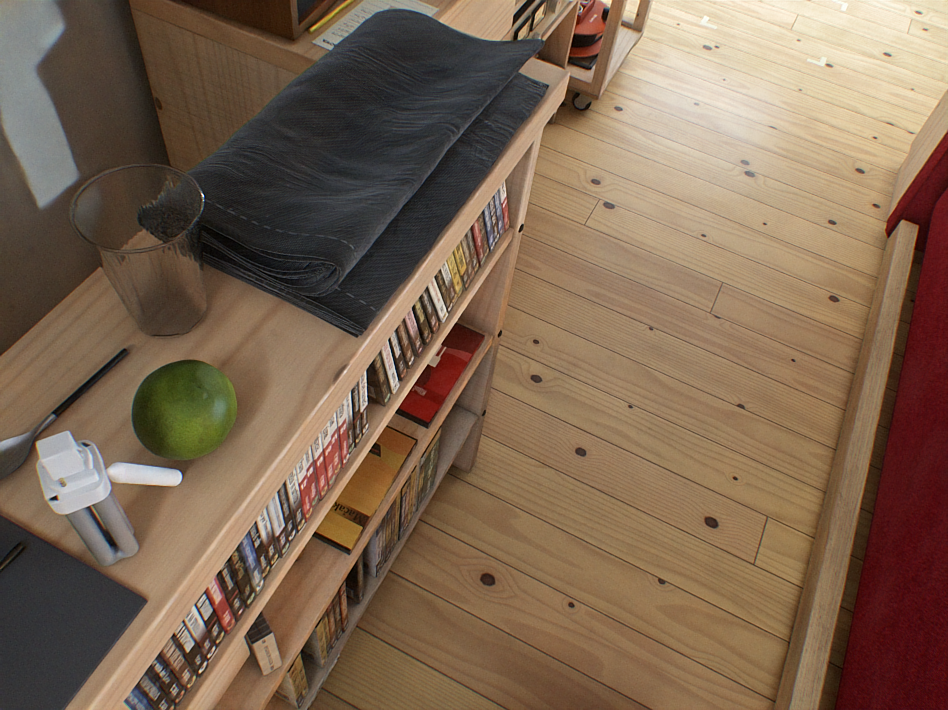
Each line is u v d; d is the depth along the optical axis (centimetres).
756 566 162.2
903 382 162.2
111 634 52.0
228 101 131.0
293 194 70.7
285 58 118.6
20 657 50.7
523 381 183.8
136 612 53.0
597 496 168.1
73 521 49.1
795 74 269.5
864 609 130.9
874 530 142.1
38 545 55.0
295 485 75.5
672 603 155.9
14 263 130.8
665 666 148.6
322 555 106.6
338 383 66.1
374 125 79.8
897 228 211.6
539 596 154.1
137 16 126.6
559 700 143.2
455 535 159.9
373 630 147.3
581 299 200.4
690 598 156.8
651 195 226.2
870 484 176.3
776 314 203.7
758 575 161.1
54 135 127.3
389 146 77.0
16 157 122.4
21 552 54.6
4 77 114.7
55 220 135.0
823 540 156.0
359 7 125.1
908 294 212.6
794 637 147.4
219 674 76.7
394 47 87.6
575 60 240.3
